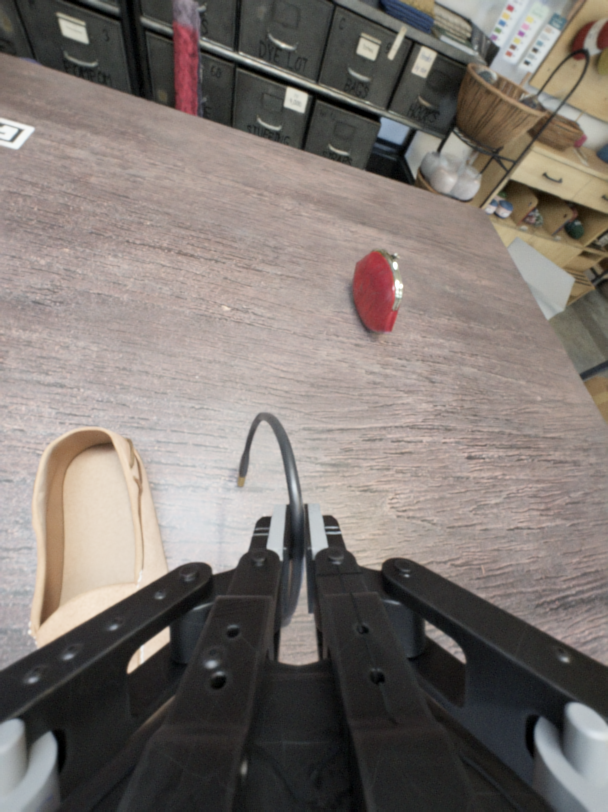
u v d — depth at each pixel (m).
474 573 0.324
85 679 0.054
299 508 0.121
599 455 0.472
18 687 0.051
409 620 0.075
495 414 0.449
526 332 0.580
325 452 0.341
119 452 0.228
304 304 0.442
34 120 0.461
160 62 1.222
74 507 0.245
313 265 0.490
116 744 0.059
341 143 1.468
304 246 0.507
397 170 1.907
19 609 0.215
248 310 0.406
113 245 0.392
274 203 0.541
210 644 0.053
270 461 0.318
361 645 0.052
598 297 2.972
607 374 2.345
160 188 0.471
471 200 1.479
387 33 1.191
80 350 0.315
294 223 0.530
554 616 0.327
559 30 1.362
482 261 0.664
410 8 1.157
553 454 0.444
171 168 0.503
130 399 0.306
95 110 0.518
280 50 1.211
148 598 0.071
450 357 0.481
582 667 0.053
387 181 0.717
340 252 0.529
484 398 0.458
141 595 0.072
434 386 0.440
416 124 1.452
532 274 1.515
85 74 1.230
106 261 0.377
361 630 0.057
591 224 2.133
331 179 0.643
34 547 0.233
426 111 1.415
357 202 0.629
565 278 1.605
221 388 0.341
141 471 0.245
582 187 1.778
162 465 0.286
